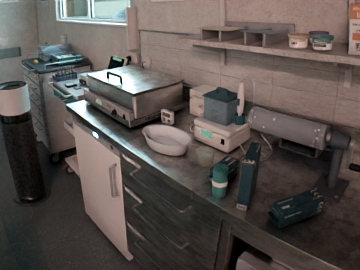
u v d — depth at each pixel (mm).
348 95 875
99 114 1476
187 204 840
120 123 1351
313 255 461
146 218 1003
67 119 2275
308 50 800
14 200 1866
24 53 3965
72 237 1527
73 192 2020
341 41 889
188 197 812
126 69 1737
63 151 2693
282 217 567
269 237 563
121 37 2154
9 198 1893
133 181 1115
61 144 2430
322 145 687
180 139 1113
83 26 2704
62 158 2554
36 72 2320
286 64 1096
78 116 1493
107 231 1477
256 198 714
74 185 2116
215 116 1189
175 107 1436
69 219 1702
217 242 734
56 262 1308
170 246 941
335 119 920
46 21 3675
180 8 1598
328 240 490
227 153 997
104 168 1370
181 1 1585
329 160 826
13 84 1938
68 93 1893
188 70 1598
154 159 1003
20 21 3900
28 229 1573
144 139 1171
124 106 1343
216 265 740
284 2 1076
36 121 2609
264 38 915
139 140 1164
